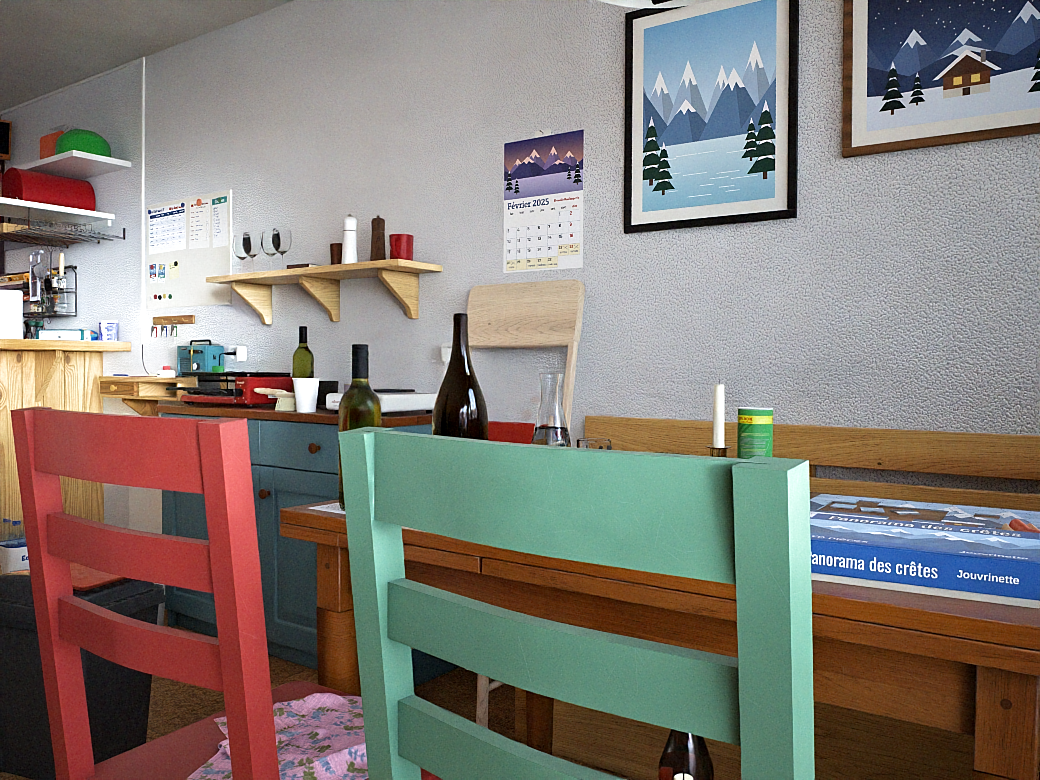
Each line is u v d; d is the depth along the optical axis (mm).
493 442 634
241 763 883
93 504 4160
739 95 2272
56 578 1068
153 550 921
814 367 2180
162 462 891
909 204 2041
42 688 1972
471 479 638
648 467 548
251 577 870
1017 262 1911
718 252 2326
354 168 3140
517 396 2727
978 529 1076
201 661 910
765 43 2228
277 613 2821
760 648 508
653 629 1146
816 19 2160
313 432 2689
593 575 1126
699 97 2338
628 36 2454
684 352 2389
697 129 2343
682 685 554
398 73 3004
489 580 1307
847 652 998
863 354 2110
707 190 2330
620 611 1175
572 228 2594
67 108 4361
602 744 2103
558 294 2555
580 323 2514
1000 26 1911
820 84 2158
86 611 1020
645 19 2430
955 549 956
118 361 4106
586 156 2563
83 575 2000
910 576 956
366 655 753
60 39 3718
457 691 2601
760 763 518
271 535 2819
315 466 2686
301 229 3316
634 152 2458
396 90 3011
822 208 2161
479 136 2799
